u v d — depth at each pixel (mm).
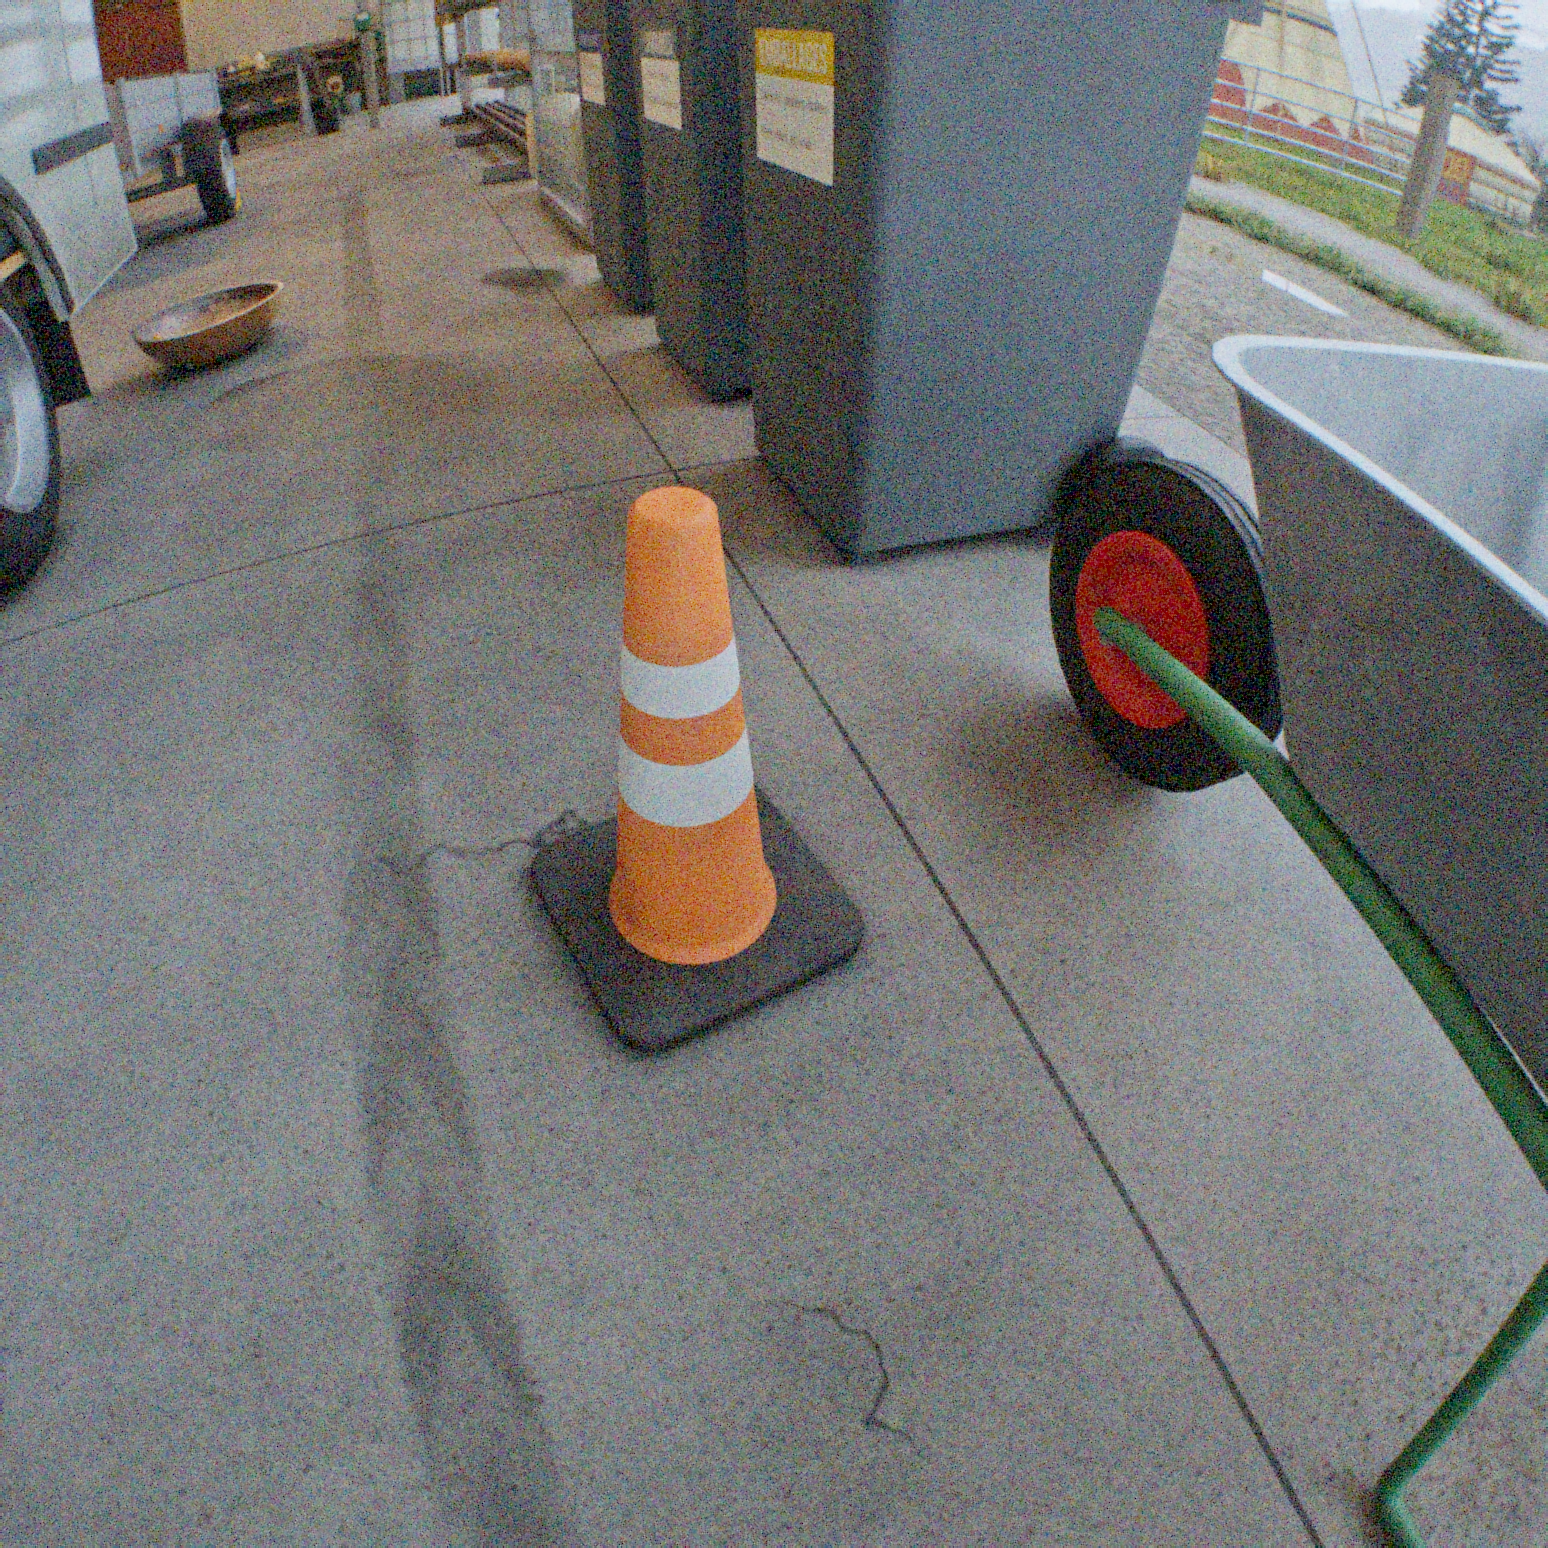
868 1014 864
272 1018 832
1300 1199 717
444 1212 714
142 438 1801
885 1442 594
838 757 1097
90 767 1062
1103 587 1029
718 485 1543
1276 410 403
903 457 1234
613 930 897
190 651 1230
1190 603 879
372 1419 584
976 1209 730
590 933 894
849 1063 828
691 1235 714
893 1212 730
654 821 768
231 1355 602
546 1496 556
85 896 918
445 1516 536
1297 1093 793
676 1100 799
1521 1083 425
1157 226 1059
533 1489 559
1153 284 1133
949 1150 769
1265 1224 704
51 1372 555
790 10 909
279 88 8766
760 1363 640
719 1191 741
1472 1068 454
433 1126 769
